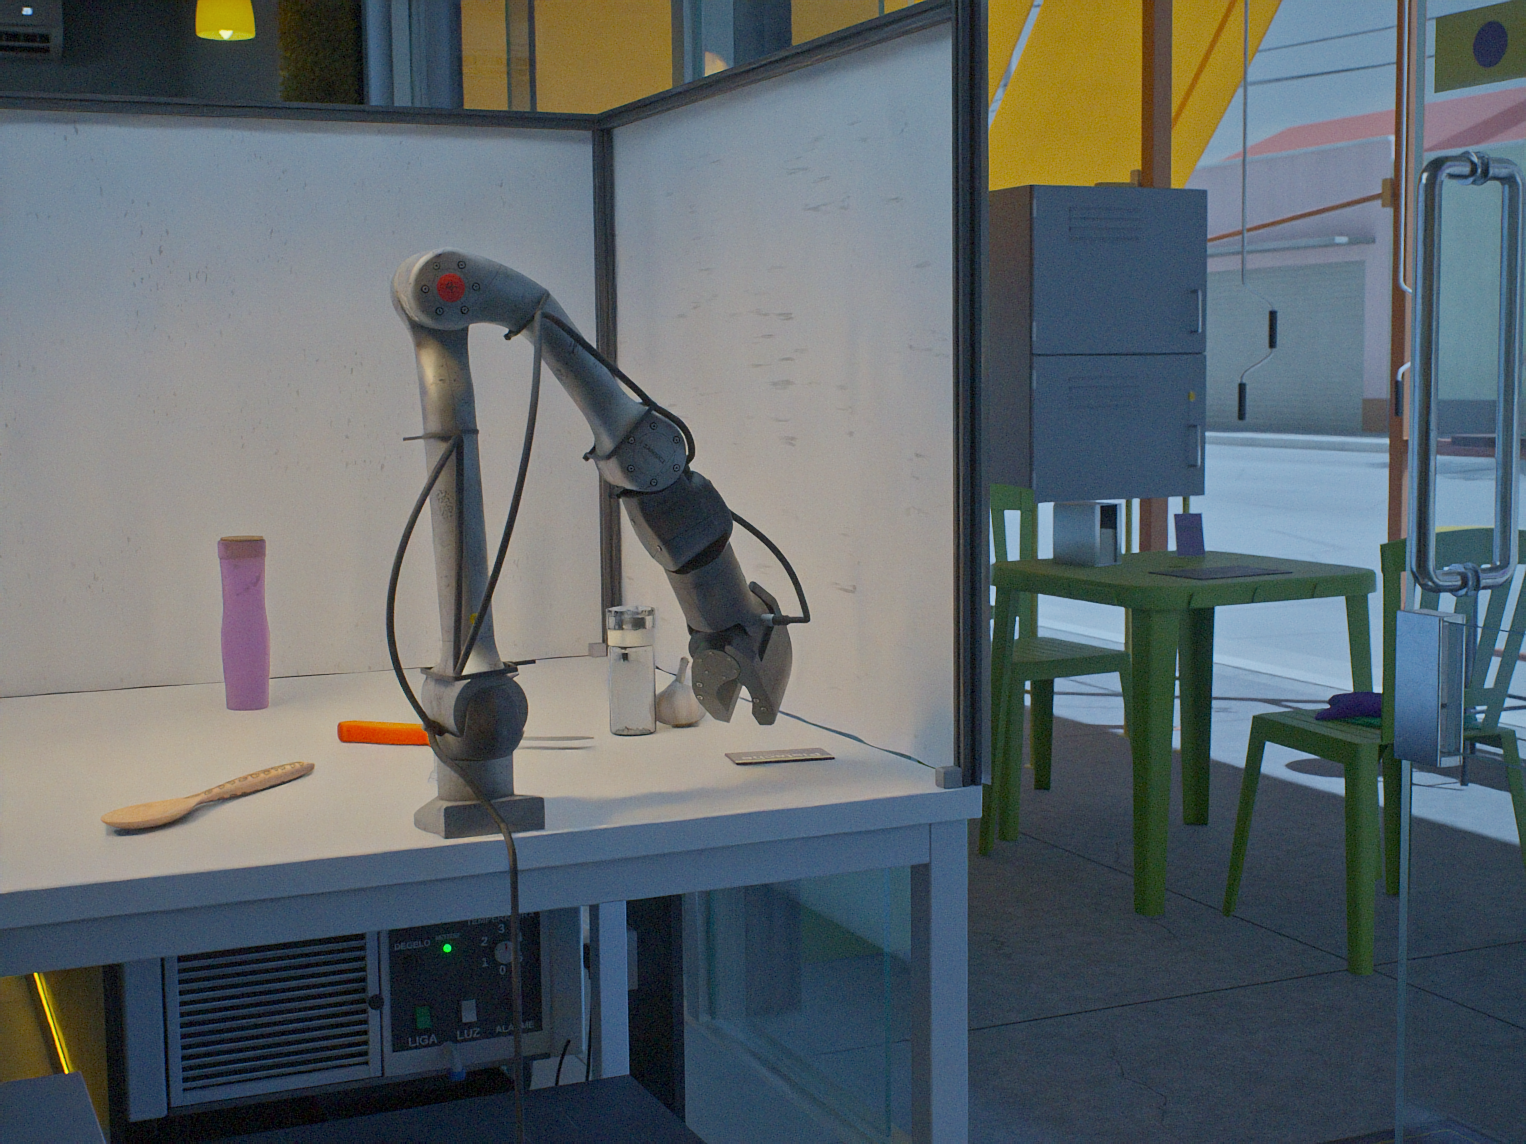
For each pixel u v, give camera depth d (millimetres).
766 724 1960
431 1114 2659
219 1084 3103
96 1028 2755
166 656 2563
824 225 2158
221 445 2561
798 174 2204
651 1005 3057
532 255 2706
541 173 2703
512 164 2687
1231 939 4246
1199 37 7455
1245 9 6354
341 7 5445
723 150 2390
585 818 1781
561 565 2766
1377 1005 3802
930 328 1950
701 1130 3221
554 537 2757
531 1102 2698
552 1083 3440
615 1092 2732
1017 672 5154
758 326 2326
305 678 2608
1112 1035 3651
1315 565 4784
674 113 2527
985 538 1885
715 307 2432
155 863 1636
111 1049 2649
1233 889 4401
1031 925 4369
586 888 1758
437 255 1679
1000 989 3926
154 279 2518
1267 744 6387
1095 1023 3718
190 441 2548
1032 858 4958
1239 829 4392
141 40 8282
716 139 2406
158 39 8308
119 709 2385
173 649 2564
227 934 1637
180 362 2536
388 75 5431
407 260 1724
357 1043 3188
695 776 1957
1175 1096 3345
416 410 2665
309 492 2619
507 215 2691
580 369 1755
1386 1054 3534
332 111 2564
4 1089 2161
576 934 3272
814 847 1844
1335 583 4566
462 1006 3196
